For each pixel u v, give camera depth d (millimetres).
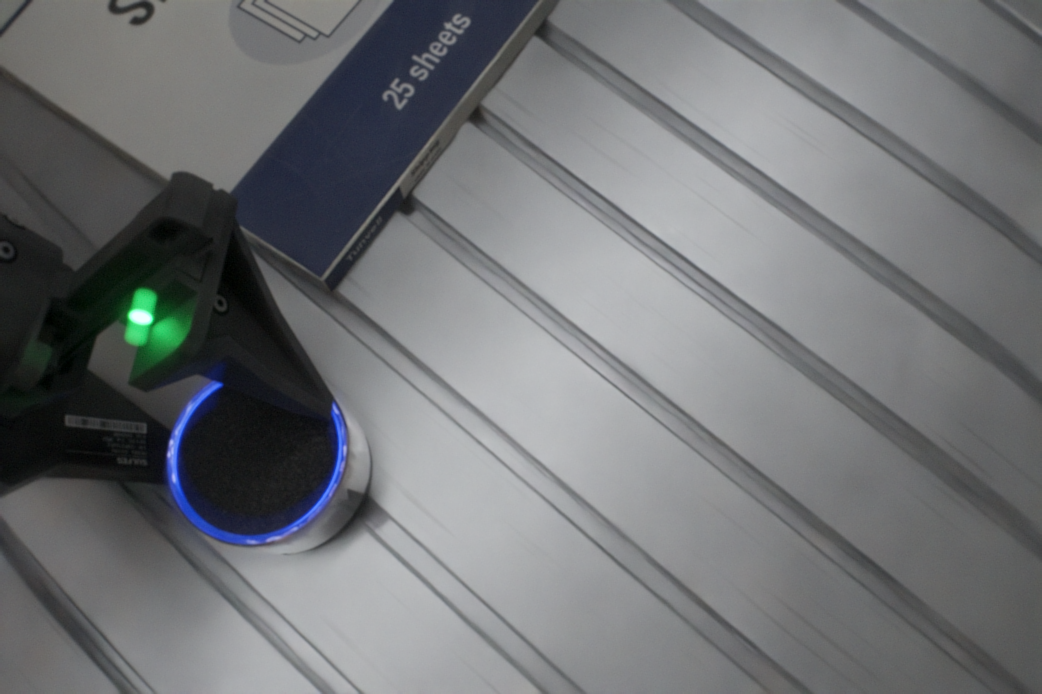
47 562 344
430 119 383
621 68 408
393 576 341
